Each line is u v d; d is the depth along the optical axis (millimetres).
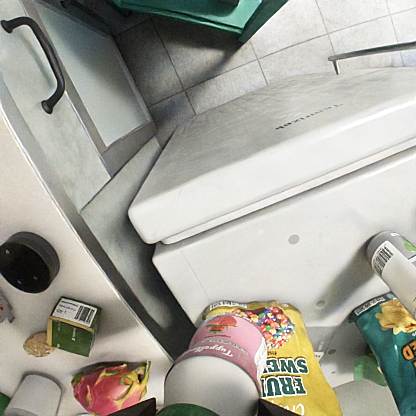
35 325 349
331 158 270
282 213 289
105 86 627
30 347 327
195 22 805
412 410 220
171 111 1044
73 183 343
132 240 493
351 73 500
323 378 245
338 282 330
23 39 324
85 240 302
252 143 313
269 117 409
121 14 868
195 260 311
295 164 272
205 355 113
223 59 969
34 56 342
